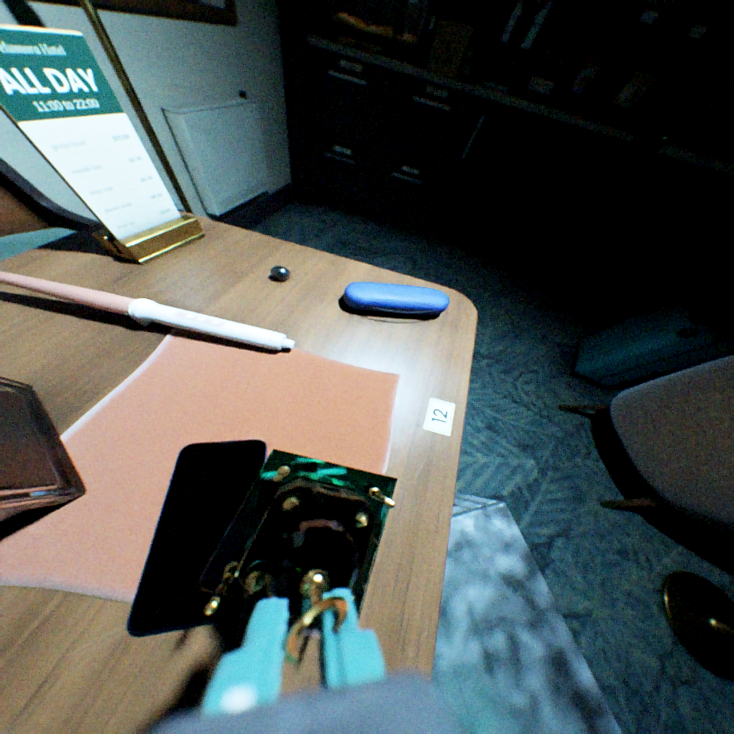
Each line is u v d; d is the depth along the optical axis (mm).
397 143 1485
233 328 276
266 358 293
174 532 184
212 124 1015
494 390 1211
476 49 1356
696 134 1383
